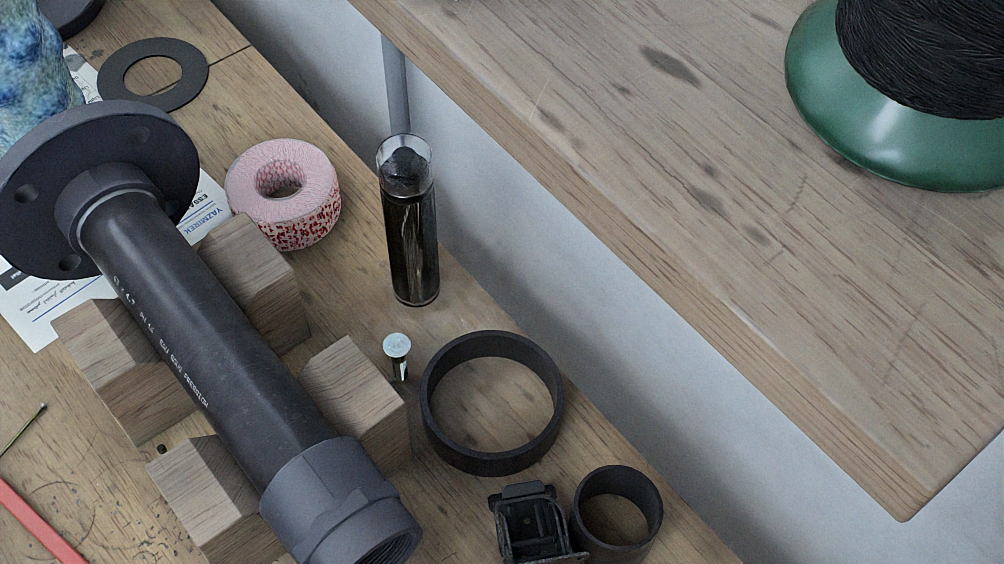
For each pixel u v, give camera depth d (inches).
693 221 10.04
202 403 25.64
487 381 31.04
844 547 29.50
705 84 11.11
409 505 28.74
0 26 28.01
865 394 9.00
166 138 29.79
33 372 30.82
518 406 30.58
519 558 27.15
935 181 10.19
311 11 40.84
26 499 28.56
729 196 10.23
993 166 10.14
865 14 9.89
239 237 29.05
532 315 39.40
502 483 29.18
